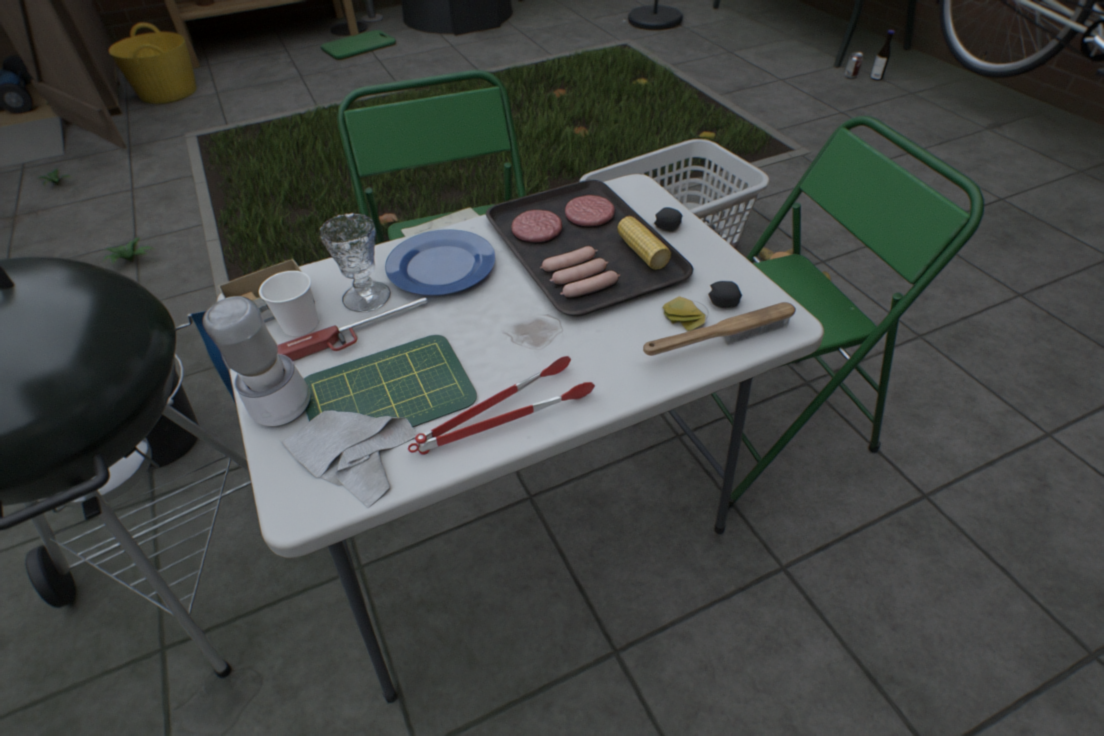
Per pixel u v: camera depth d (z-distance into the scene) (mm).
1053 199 2643
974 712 1349
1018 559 1577
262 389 932
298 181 2869
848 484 1737
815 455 1804
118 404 1017
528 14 4334
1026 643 1441
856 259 2406
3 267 1061
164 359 1099
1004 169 2813
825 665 1420
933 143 2986
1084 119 3098
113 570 1621
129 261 2526
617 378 1020
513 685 1409
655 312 1125
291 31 4244
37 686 1435
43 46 2868
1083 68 3048
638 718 1357
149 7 3971
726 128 3129
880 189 1404
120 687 1428
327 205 2640
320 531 849
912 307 2215
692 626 1487
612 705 1376
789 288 1587
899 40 3810
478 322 1119
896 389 1963
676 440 1853
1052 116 3131
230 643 1487
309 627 1508
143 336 1073
